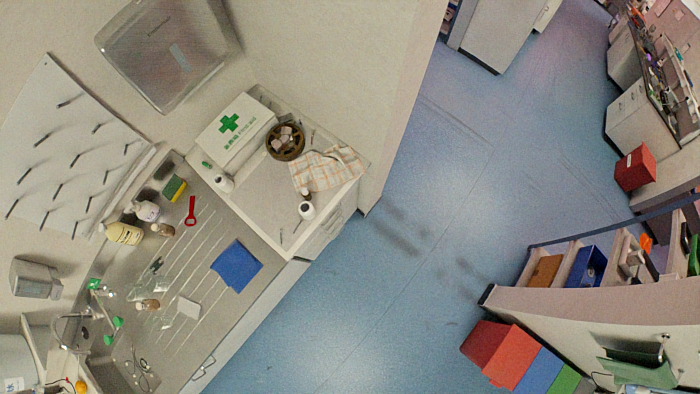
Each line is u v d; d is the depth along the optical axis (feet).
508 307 3.942
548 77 7.051
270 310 4.708
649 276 2.345
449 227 5.611
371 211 5.732
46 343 1.391
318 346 4.903
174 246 2.728
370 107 2.083
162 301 2.528
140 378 2.722
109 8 1.106
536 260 4.955
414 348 4.865
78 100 1.327
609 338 1.801
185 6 1.455
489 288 5.055
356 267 5.388
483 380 4.550
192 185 2.951
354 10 1.287
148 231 2.777
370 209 5.446
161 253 2.700
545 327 3.204
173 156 2.838
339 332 4.993
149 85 1.673
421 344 4.886
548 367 3.339
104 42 1.088
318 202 2.876
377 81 1.736
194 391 3.594
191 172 3.002
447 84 6.763
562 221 5.591
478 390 4.479
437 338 4.913
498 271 5.294
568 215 5.633
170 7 1.352
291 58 2.228
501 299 4.351
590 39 8.233
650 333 1.070
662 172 4.233
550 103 6.699
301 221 2.792
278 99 3.288
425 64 1.830
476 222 5.633
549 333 3.276
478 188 5.869
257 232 2.785
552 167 6.038
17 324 1.011
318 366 4.770
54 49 0.851
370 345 4.905
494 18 5.359
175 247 2.725
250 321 3.748
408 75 1.669
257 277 2.643
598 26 8.914
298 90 2.731
